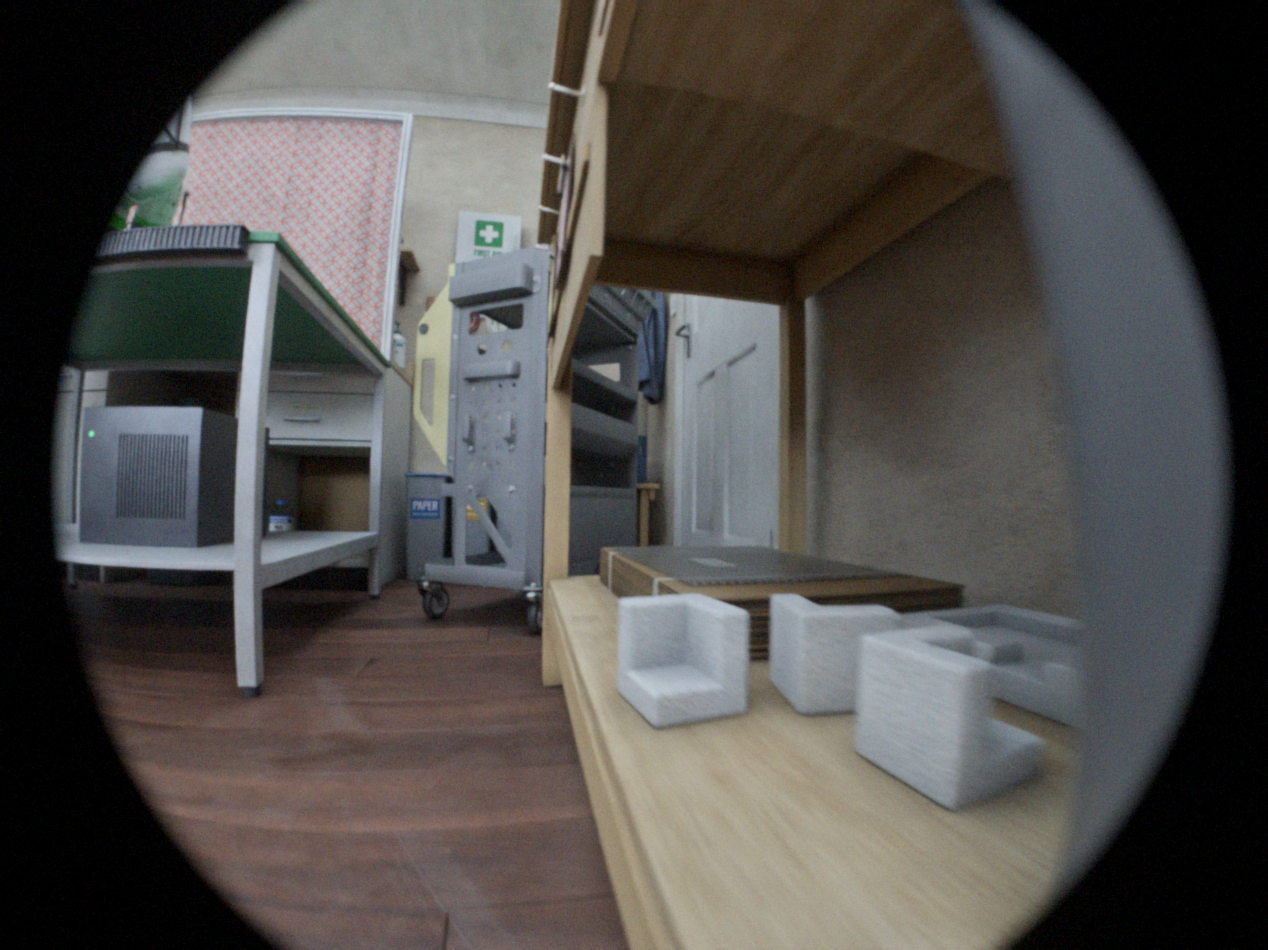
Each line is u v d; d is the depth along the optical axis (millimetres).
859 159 737
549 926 384
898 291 874
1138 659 113
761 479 1388
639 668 387
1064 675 321
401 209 1748
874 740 285
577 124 604
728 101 632
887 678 279
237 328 1274
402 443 2259
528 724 786
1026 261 621
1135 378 115
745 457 1500
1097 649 127
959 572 737
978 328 706
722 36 390
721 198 866
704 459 1839
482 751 692
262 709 765
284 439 1920
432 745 700
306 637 1197
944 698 242
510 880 439
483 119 2533
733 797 257
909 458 849
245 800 512
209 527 1080
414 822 517
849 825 229
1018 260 634
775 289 1102
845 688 362
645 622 390
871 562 939
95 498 965
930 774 245
